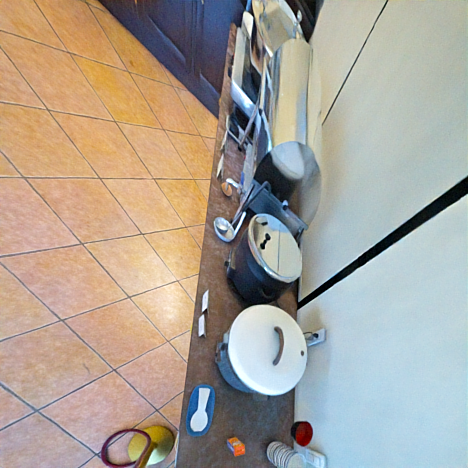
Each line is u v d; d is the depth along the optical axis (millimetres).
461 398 385
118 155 1216
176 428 1265
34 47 1021
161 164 1381
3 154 914
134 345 1164
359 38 797
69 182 1053
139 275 1220
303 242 1034
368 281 628
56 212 1008
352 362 649
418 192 499
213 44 1343
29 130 977
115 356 1101
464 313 396
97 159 1144
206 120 1667
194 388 647
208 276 723
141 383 1167
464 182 700
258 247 575
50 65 1054
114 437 1061
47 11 1070
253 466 761
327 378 754
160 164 1377
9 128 934
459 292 408
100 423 1031
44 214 979
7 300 875
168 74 1488
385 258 580
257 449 781
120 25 1304
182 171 1477
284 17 690
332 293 786
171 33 1310
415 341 476
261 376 501
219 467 673
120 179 1209
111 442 1051
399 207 543
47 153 1010
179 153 1477
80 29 1158
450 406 399
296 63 590
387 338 544
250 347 484
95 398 1029
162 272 1309
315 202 707
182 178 1473
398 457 481
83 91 1136
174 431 1254
